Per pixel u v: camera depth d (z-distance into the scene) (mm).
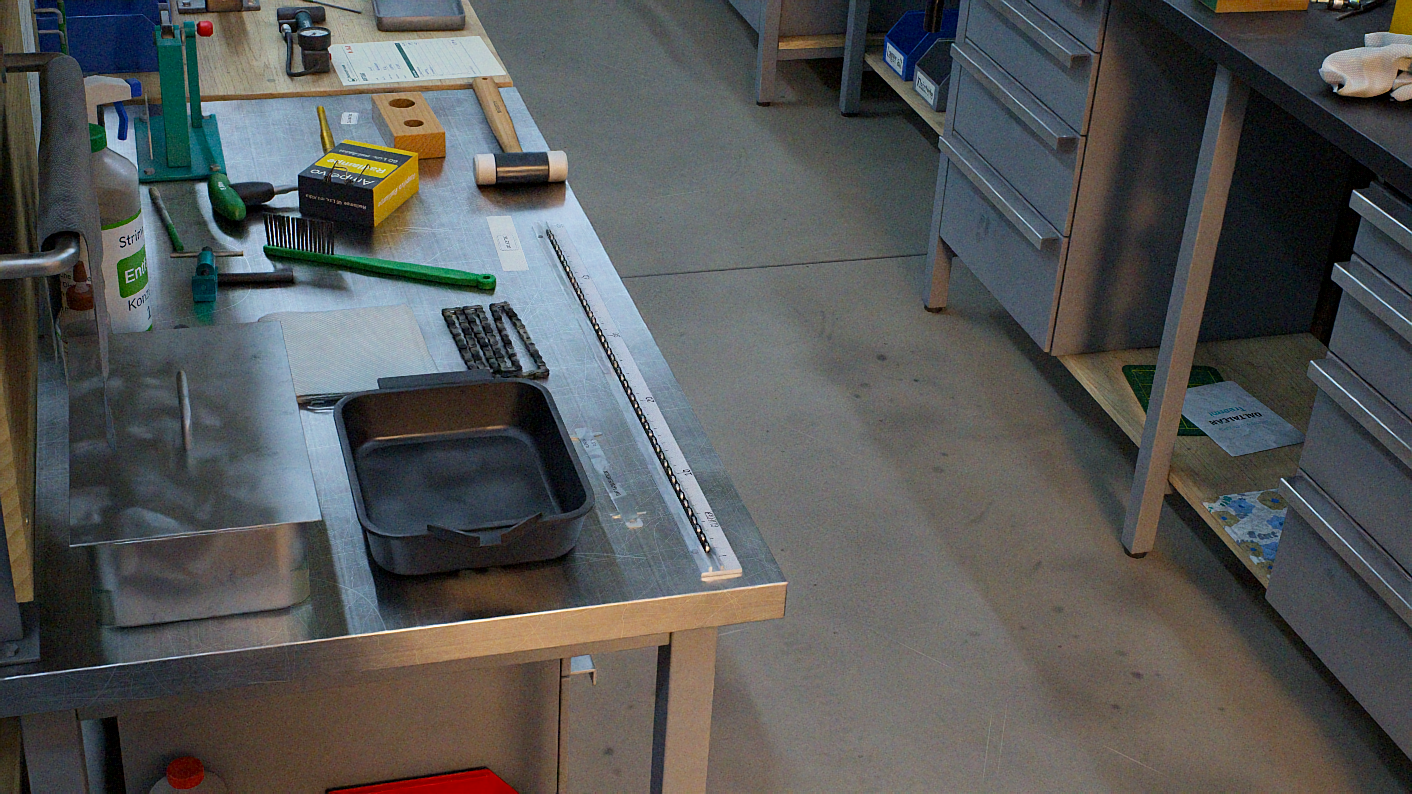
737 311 3887
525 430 1685
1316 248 3477
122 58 2380
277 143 2227
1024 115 3337
